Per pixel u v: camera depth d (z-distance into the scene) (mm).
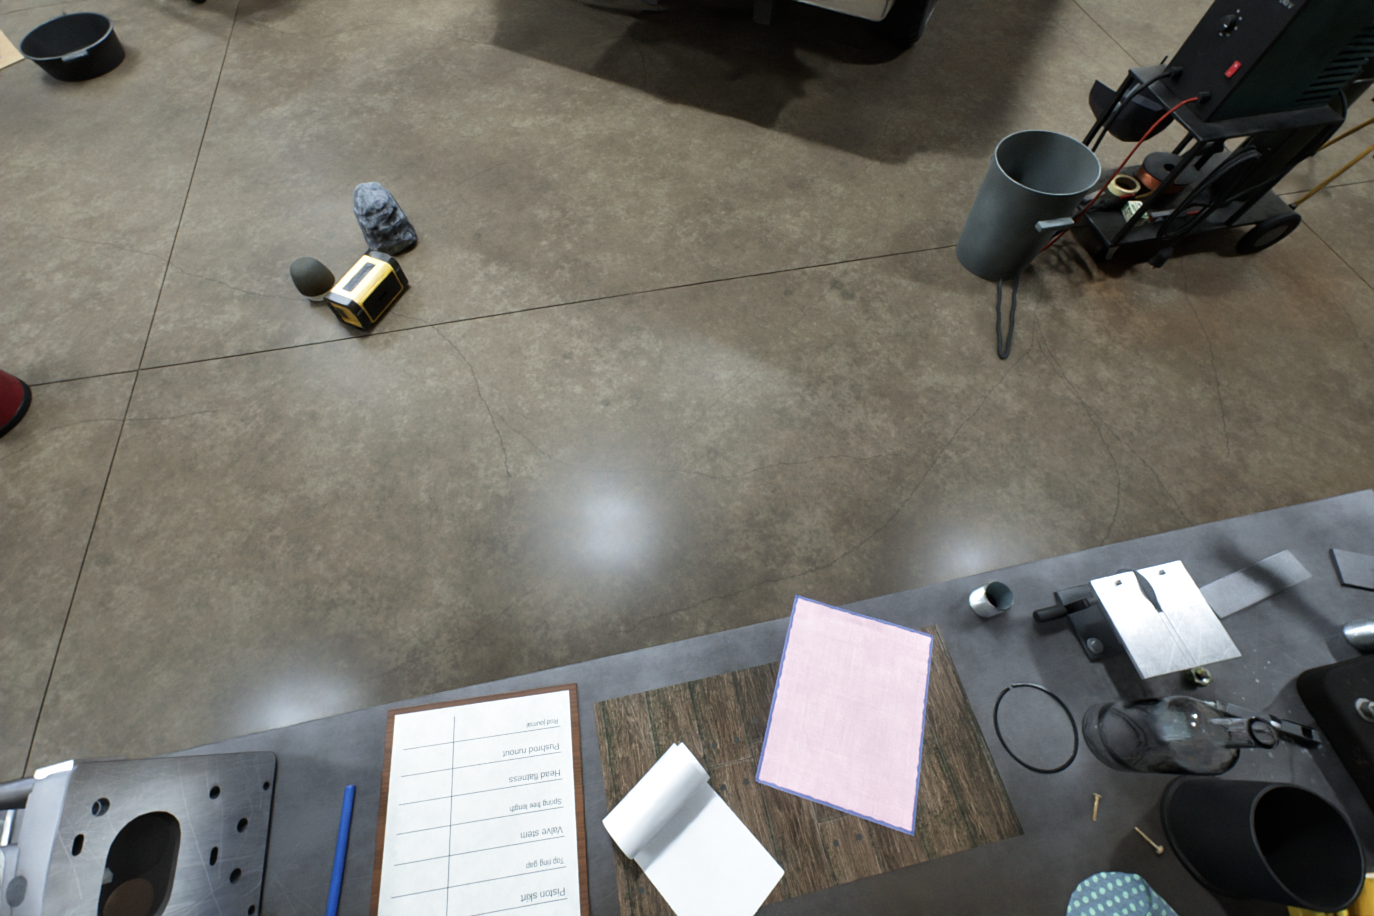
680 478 1843
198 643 1585
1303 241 2388
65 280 2202
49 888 446
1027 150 2091
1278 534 822
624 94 2819
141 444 1874
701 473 1852
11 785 486
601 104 2778
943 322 2161
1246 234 2260
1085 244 2368
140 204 2405
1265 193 2091
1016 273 2235
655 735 689
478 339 2094
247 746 679
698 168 2561
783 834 644
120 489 1799
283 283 2212
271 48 2965
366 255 2097
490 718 692
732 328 2133
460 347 2076
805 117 2750
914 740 689
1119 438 1933
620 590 1672
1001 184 1958
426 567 1695
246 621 1614
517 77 2877
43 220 2352
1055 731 698
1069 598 766
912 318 2168
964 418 1963
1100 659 738
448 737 682
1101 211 2250
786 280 2249
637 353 2073
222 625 1608
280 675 1549
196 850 560
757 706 706
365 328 2076
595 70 2914
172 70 2858
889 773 672
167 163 2530
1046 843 644
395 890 613
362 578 1676
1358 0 1561
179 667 1556
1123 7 3259
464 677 1553
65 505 1771
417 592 1660
